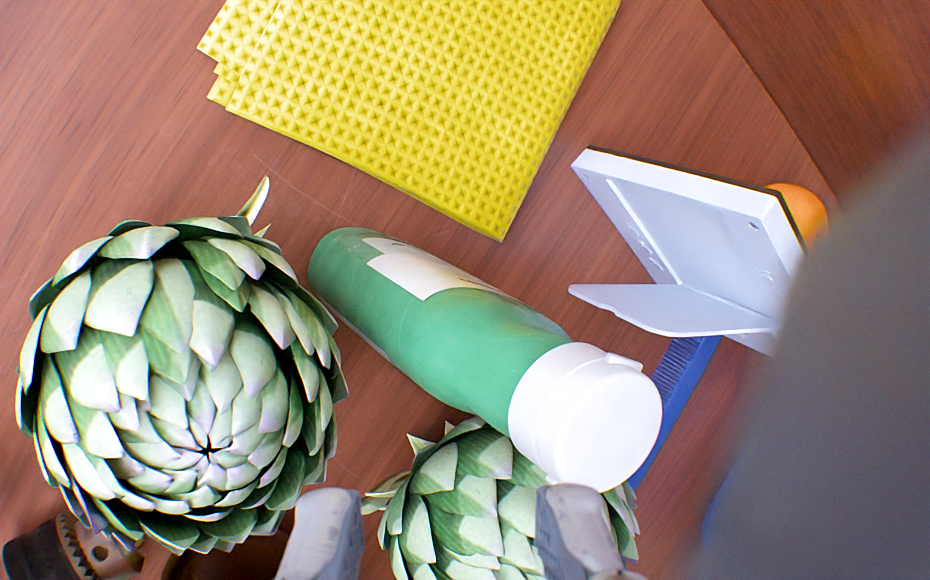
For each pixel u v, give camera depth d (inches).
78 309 7.65
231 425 8.05
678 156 16.84
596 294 14.46
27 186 10.58
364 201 13.53
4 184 10.37
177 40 11.14
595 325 16.99
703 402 19.70
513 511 11.30
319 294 12.84
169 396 7.68
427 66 12.87
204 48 11.09
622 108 15.70
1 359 11.03
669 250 15.56
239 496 8.35
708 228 13.31
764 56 16.48
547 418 8.27
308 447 9.37
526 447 8.68
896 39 12.49
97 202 11.24
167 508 8.07
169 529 8.93
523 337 9.29
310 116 12.11
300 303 9.16
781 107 18.12
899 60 13.00
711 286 15.43
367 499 13.05
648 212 14.75
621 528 12.99
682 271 15.97
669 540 20.86
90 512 8.00
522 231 15.34
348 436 14.72
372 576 15.99
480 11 13.03
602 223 16.28
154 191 11.67
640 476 19.05
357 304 11.33
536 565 10.84
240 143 12.16
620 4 14.95
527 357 9.09
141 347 7.47
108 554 11.31
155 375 7.76
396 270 11.01
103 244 9.07
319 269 12.73
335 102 12.26
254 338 8.51
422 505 12.02
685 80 16.35
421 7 12.49
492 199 14.14
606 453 8.47
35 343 7.91
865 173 18.05
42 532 11.17
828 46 14.35
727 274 14.32
